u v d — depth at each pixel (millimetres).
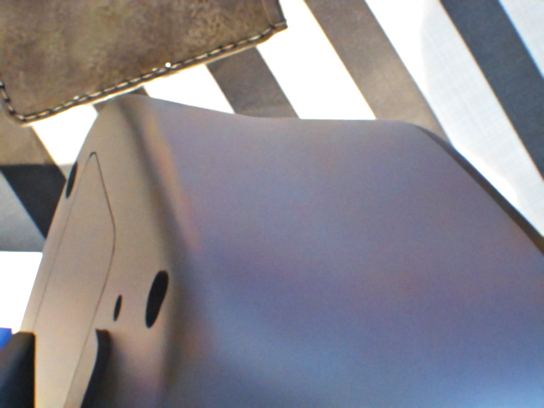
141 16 291
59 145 326
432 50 324
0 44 291
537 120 328
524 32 324
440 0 322
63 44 292
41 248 330
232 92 324
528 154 330
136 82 294
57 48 292
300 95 325
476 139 329
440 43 324
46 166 327
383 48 324
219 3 292
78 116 324
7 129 325
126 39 292
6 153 326
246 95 325
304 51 323
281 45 323
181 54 293
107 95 294
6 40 291
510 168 330
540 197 332
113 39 292
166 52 293
